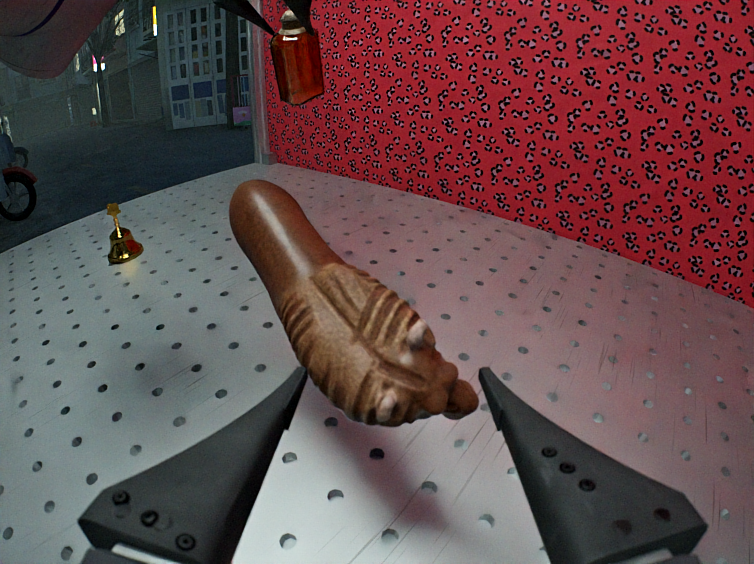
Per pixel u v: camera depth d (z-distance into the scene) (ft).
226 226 2.197
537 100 1.906
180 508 0.220
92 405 0.940
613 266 1.838
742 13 0.941
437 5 1.987
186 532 0.200
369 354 0.463
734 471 0.700
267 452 0.330
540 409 1.021
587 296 1.570
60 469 0.716
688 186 1.531
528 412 0.365
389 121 2.630
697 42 1.179
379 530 0.716
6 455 0.690
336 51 2.634
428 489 0.847
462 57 2.067
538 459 0.287
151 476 0.249
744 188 1.307
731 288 1.525
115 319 1.340
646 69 1.430
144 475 0.249
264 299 1.514
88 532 0.191
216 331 1.318
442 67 2.183
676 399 0.993
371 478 0.839
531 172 2.128
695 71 1.257
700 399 0.974
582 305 1.506
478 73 2.055
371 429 0.974
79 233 2.161
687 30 1.184
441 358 0.471
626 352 1.225
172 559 0.186
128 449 0.830
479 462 0.875
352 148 2.968
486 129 2.195
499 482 0.818
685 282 1.698
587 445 0.294
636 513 0.197
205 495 0.240
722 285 1.561
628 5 1.322
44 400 0.911
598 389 1.074
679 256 1.701
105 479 0.731
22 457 0.705
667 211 1.665
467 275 1.718
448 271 1.769
